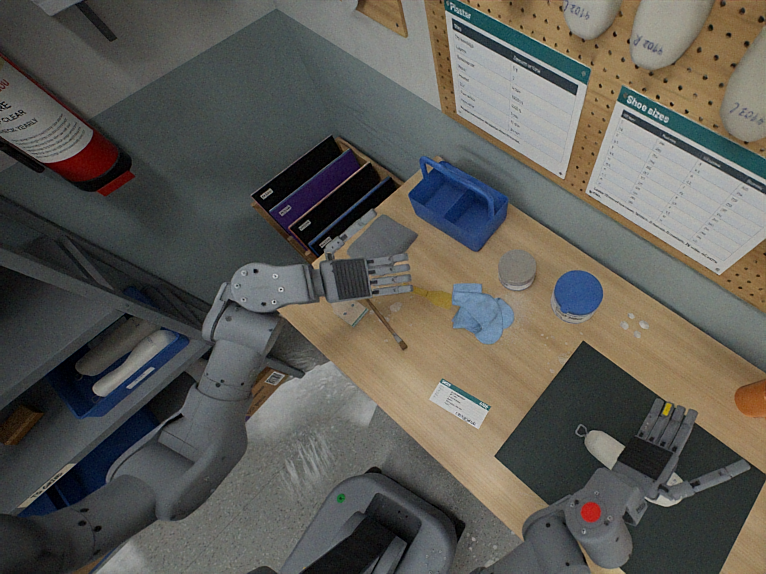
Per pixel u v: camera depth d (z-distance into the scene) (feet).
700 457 2.473
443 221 2.952
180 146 3.621
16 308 2.920
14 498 3.302
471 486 2.425
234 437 1.970
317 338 2.815
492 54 2.163
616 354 2.757
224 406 1.867
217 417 1.865
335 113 4.511
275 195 4.550
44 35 2.584
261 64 3.743
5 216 2.969
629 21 1.566
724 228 2.005
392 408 2.616
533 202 3.140
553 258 3.070
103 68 2.901
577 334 2.818
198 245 4.367
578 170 2.421
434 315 2.882
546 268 3.034
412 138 3.702
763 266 2.034
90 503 1.558
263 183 4.539
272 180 4.408
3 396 2.680
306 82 4.208
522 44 1.980
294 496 5.081
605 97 1.902
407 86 3.091
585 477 2.430
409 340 2.806
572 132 2.203
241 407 1.963
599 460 2.458
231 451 1.958
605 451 2.352
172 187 3.783
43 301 2.942
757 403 2.395
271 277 1.812
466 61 2.341
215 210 4.274
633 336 2.810
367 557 3.008
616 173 2.215
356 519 3.420
